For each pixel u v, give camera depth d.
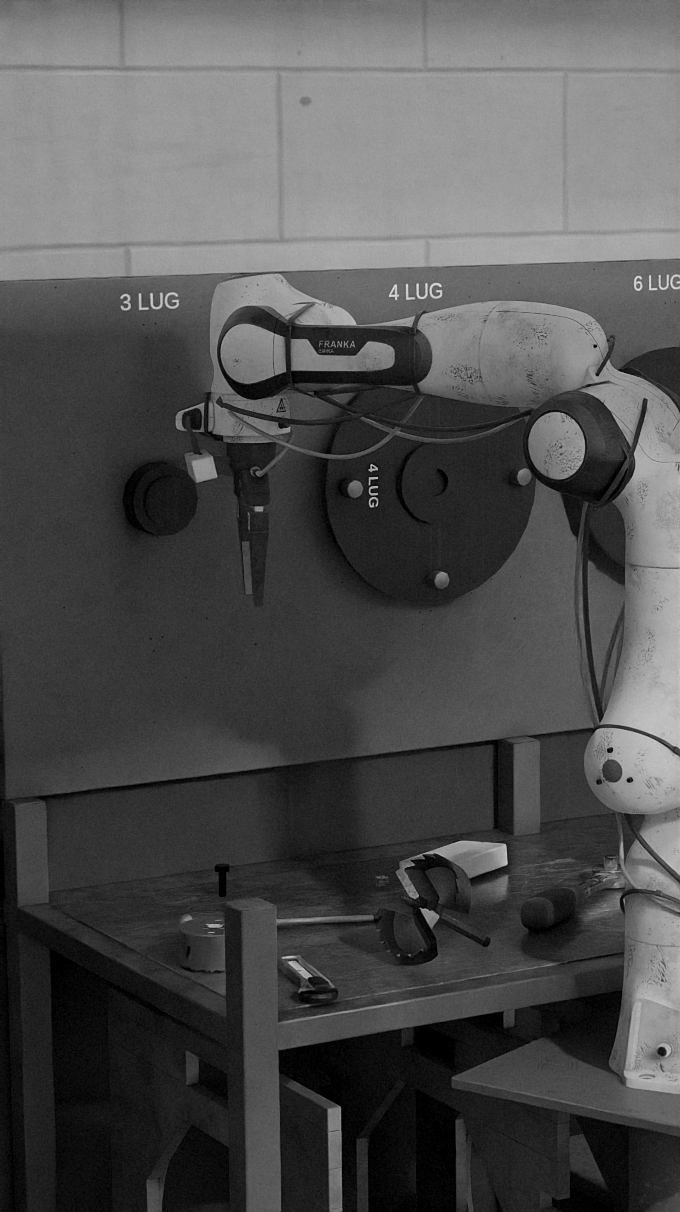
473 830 3.758
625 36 3.725
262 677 3.557
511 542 3.665
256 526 3.233
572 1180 3.752
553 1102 2.948
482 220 3.655
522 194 3.679
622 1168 3.301
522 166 3.674
